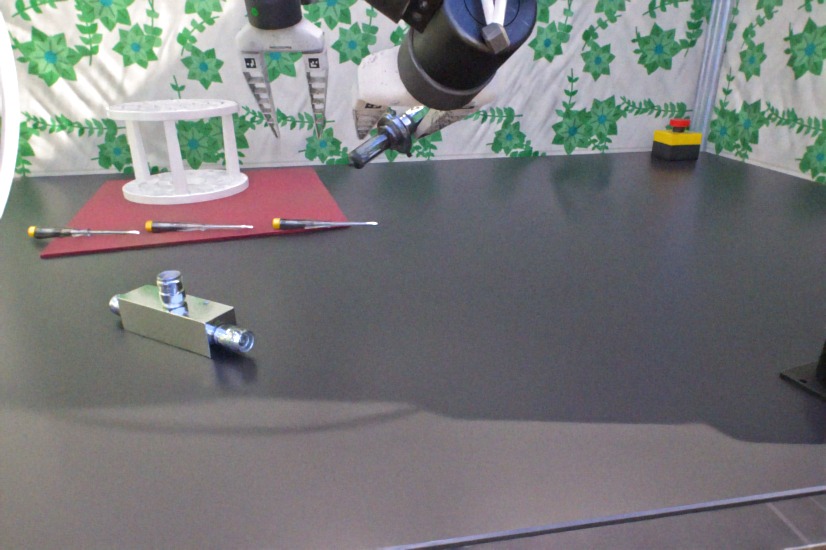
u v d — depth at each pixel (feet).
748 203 2.796
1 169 0.715
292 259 2.128
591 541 0.924
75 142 3.510
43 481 1.051
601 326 1.601
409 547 0.909
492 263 2.068
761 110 3.573
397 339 1.543
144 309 1.525
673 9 3.789
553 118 3.944
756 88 3.601
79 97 3.418
